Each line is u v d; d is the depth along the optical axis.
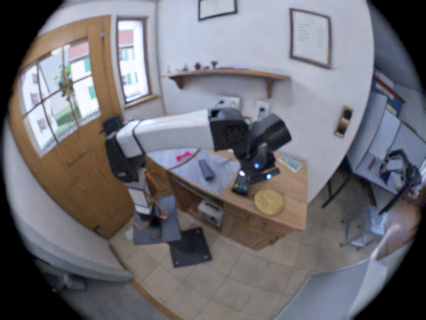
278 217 0.447
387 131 0.575
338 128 0.483
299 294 0.392
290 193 0.542
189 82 0.895
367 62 0.170
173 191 0.957
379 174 0.576
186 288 0.599
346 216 0.935
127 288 0.431
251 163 0.246
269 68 0.563
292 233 0.999
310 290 0.341
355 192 1.187
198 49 0.687
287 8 0.264
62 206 0.373
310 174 0.759
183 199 1.107
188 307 0.426
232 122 0.181
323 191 1.376
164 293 0.514
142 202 0.325
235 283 0.654
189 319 0.307
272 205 0.493
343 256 0.526
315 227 0.981
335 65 0.331
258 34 0.461
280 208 0.473
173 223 0.466
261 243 0.687
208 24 0.532
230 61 0.650
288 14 0.291
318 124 0.570
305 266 0.648
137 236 0.387
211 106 0.924
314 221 1.048
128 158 0.223
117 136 0.176
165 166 0.717
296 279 0.562
